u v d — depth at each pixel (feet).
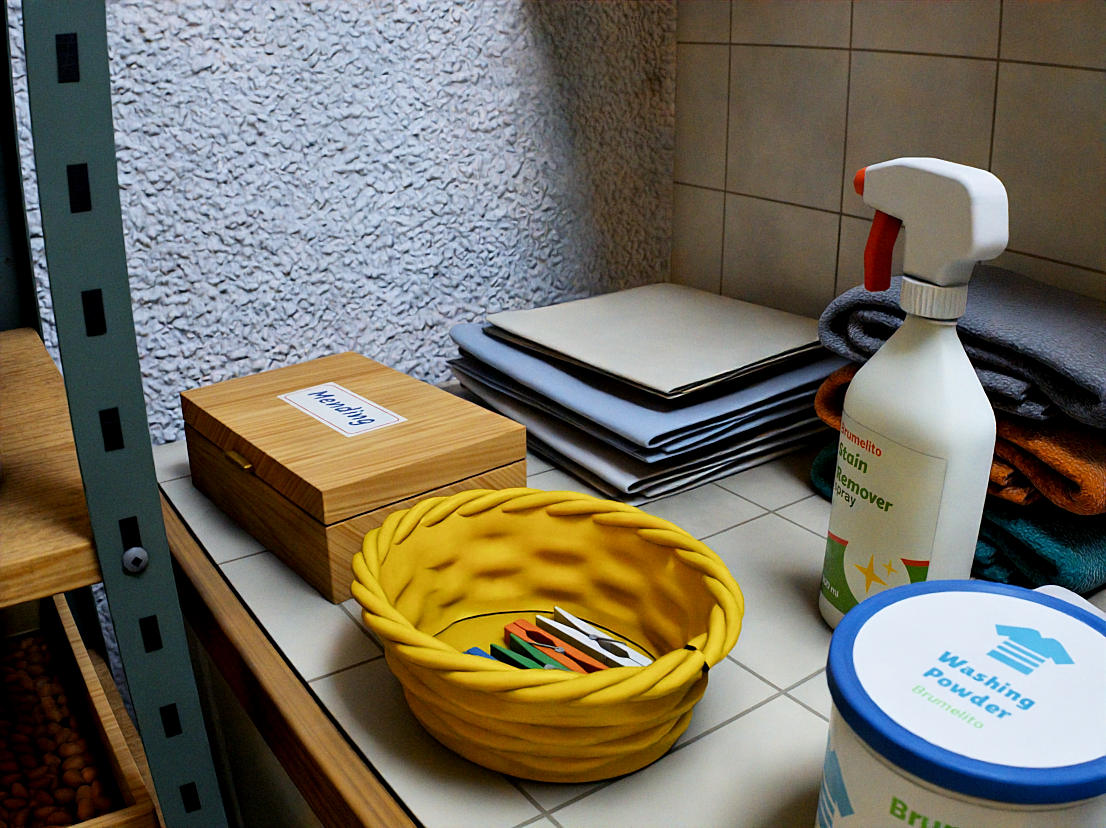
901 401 1.580
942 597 1.261
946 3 2.440
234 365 2.838
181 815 1.530
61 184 1.157
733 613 1.452
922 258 1.526
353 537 1.913
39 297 2.442
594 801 1.413
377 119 2.870
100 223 1.202
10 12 2.175
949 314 1.530
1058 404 1.807
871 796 1.054
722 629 1.409
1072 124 2.234
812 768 1.468
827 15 2.778
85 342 1.236
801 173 3.013
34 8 1.068
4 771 1.917
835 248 2.970
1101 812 0.960
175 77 2.484
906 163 1.523
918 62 2.564
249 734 2.517
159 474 2.501
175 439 2.791
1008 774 0.921
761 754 1.505
